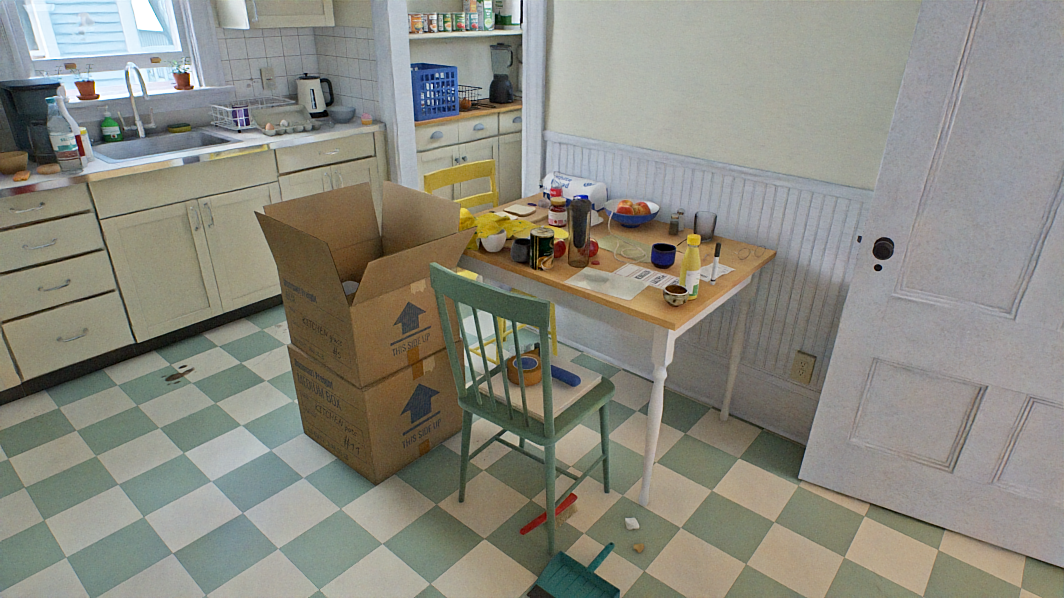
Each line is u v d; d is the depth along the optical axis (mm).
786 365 2400
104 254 2622
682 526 2046
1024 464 1844
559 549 1953
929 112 1623
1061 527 1846
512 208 2533
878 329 1901
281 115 3279
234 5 3078
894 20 1802
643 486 2091
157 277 2826
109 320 2715
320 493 2151
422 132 3630
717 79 2203
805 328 2298
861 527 2050
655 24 2283
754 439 2459
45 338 2543
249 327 3203
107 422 2474
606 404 2006
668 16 2241
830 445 2129
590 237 2151
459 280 1602
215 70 3285
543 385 1628
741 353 2509
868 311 1896
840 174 2044
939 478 1980
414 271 1985
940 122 1617
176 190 2770
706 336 2591
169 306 2907
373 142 3498
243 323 3240
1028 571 1890
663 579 1857
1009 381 1769
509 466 2295
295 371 2288
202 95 3273
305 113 3357
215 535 1971
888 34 1824
